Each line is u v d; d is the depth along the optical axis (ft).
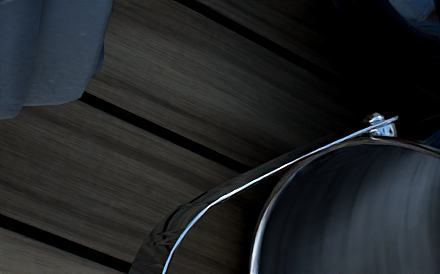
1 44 0.183
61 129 1.456
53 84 0.201
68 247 1.445
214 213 1.573
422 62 1.832
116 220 1.485
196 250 1.549
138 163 1.514
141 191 1.512
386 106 1.781
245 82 1.628
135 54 1.530
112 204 1.485
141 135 1.522
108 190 1.484
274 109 1.652
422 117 1.818
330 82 1.719
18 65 0.188
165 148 1.540
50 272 1.424
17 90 0.194
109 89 1.502
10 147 1.413
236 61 1.623
